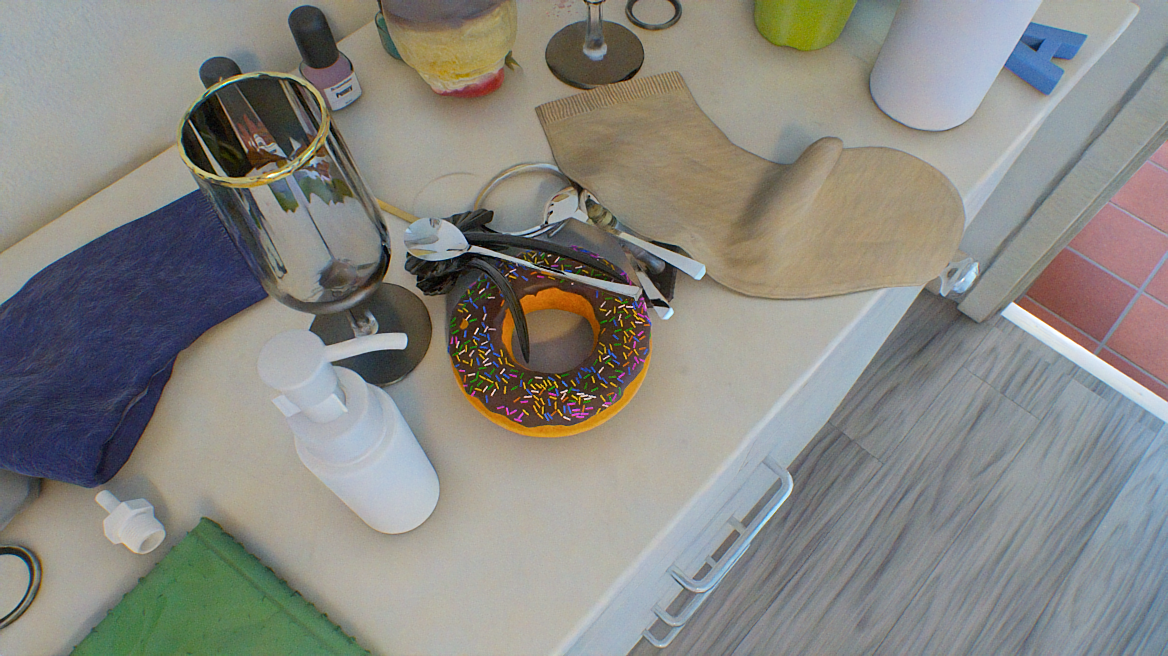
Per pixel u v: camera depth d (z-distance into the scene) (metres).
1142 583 1.166
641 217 0.420
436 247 0.413
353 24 0.541
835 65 0.505
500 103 0.490
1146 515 1.216
